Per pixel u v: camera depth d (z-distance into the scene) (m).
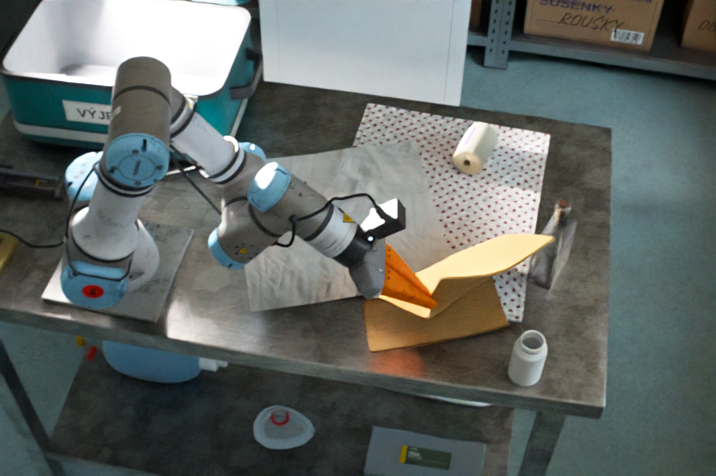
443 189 1.675
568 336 1.487
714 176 2.845
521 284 1.545
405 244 1.591
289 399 2.084
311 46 2.361
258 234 1.288
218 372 2.123
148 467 1.965
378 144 1.744
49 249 1.572
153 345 1.487
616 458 2.230
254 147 1.405
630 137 2.943
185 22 1.751
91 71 1.854
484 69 3.131
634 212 2.741
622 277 2.586
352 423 2.050
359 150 1.731
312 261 1.563
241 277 1.546
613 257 2.630
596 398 1.414
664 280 2.582
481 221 1.630
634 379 2.375
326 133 1.765
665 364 2.405
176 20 1.751
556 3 2.955
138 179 1.177
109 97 1.603
